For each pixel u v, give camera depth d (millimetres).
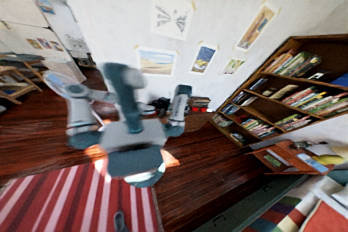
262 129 1296
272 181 1171
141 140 334
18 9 1871
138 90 1001
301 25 887
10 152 1089
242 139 1660
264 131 1278
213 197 998
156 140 349
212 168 1263
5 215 720
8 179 895
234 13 667
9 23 1975
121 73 155
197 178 1133
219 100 1667
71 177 970
